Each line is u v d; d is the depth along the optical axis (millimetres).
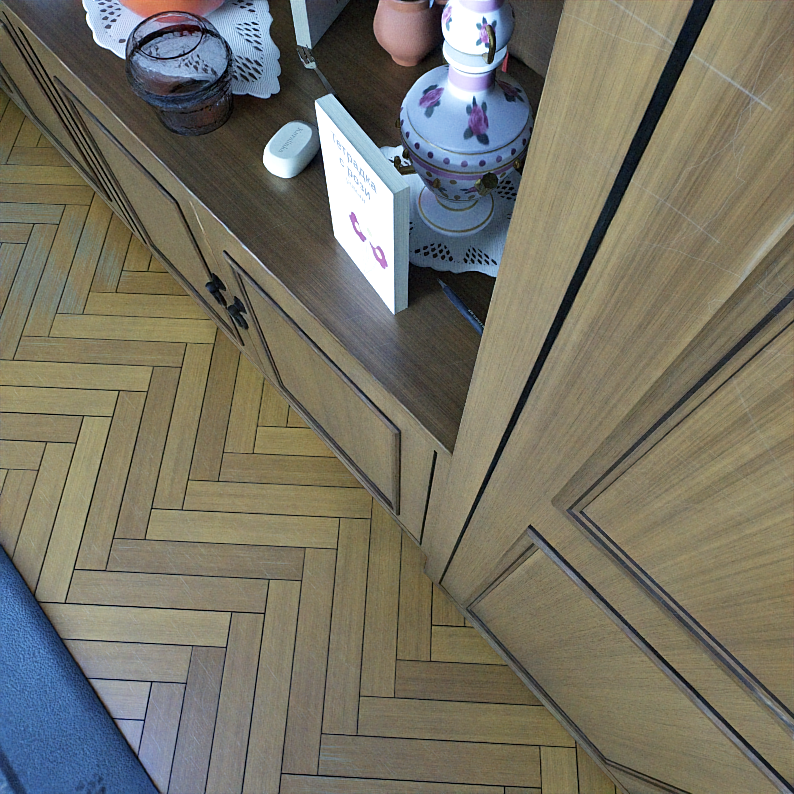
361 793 1005
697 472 262
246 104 758
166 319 1372
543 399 328
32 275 1421
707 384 218
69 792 1000
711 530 283
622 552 373
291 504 1201
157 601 1127
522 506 465
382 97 762
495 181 535
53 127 1297
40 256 1442
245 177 710
